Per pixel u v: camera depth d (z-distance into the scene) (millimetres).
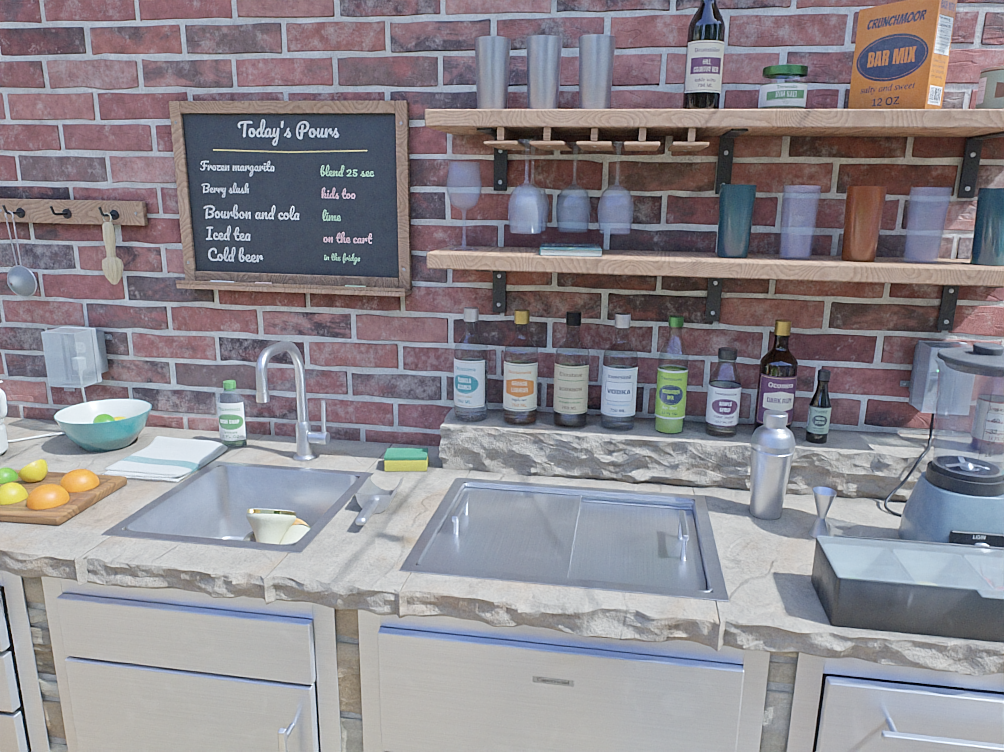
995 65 1549
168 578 1330
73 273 1998
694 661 1223
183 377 2020
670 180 1704
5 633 1432
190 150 1848
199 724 1395
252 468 1775
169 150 1871
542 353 1846
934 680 1172
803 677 1205
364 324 1900
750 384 1786
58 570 1359
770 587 1277
